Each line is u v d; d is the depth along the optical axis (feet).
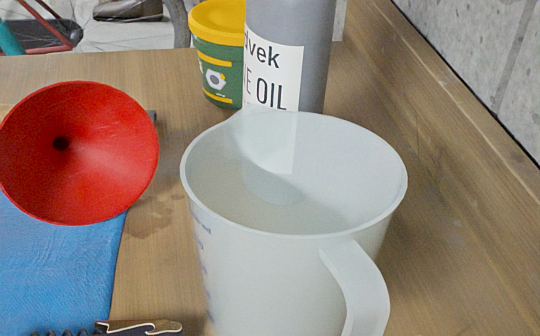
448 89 1.735
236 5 2.103
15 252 1.579
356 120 2.119
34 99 1.548
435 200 1.795
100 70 2.340
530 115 1.541
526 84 1.546
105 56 2.429
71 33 6.286
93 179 1.728
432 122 1.831
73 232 1.643
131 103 1.655
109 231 1.650
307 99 1.531
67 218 1.639
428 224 1.713
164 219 1.697
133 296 1.480
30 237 1.624
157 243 1.623
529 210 1.391
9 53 4.261
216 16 2.021
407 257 1.610
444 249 1.637
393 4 2.302
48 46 6.458
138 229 1.663
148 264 1.563
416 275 1.561
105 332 1.335
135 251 1.598
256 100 1.574
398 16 2.119
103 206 1.691
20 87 2.225
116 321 1.342
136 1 9.004
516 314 1.471
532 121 1.536
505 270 1.512
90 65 2.369
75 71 2.329
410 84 1.959
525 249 1.421
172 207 1.737
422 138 1.909
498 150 1.508
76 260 1.564
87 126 1.723
